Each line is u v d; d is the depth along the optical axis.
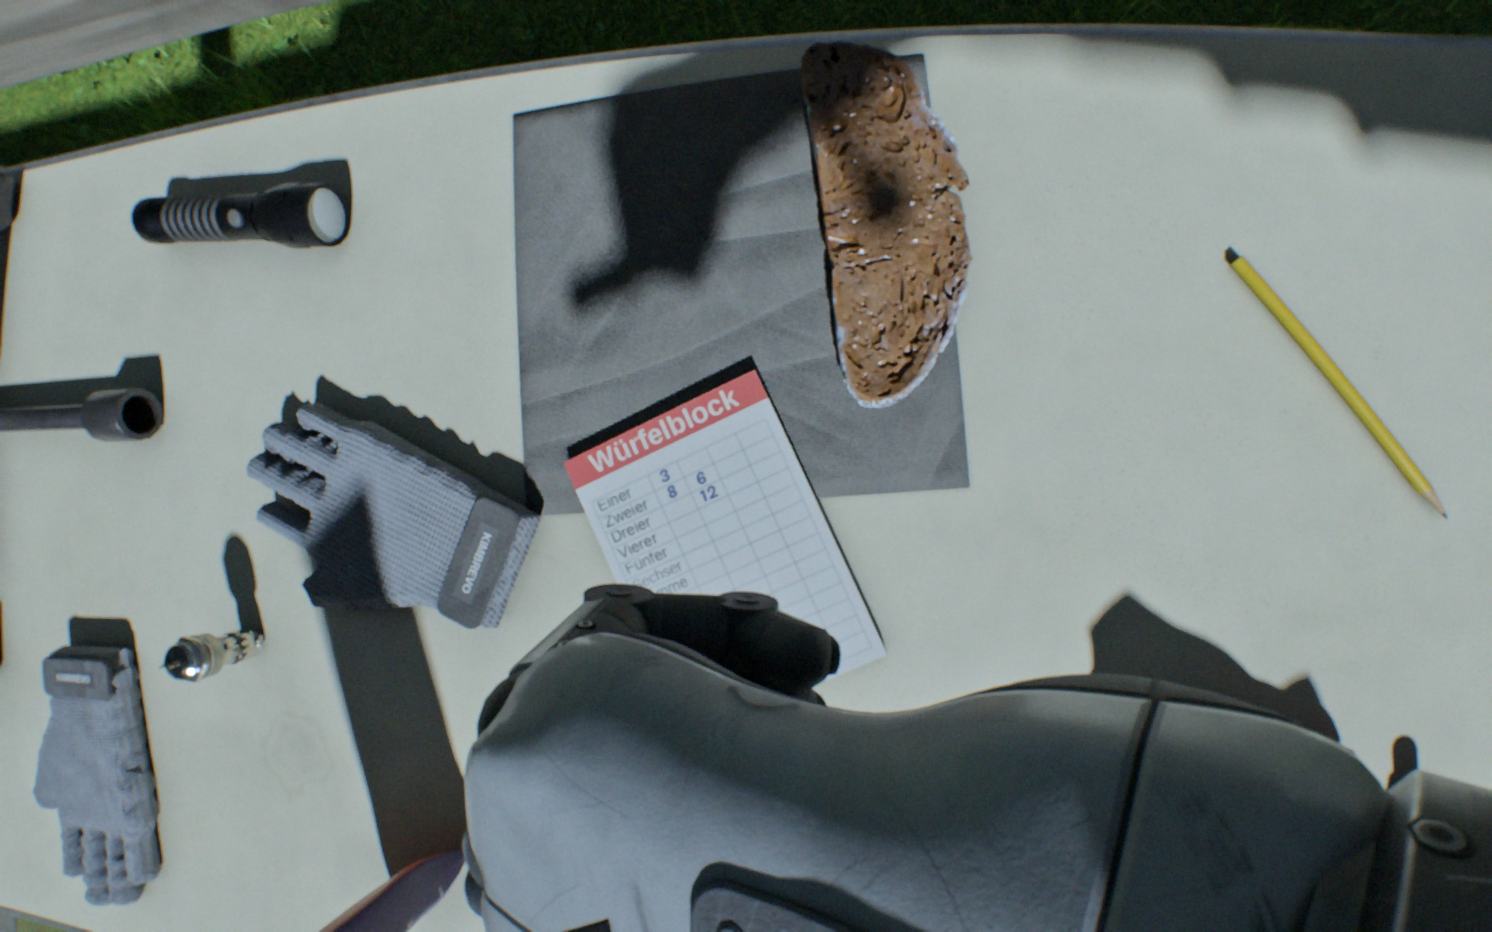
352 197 0.349
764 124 0.316
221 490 0.356
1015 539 0.297
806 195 0.313
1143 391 0.291
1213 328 0.287
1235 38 0.288
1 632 0.382
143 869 0.344
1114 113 0.295
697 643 0.131
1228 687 0.281
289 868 0.344
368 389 0.344
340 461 0.323
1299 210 0.282
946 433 0.301
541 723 0.077
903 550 0.304
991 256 0.302
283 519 0.327
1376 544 0.273
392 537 0.316
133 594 0.364
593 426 0.324
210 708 0.354
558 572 0.326
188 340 0.363
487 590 0.307
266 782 0.347
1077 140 0.297
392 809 0.336
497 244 0.336
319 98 0.355
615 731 0.073
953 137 0.288
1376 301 0.276
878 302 0.294
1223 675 0.282
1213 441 0.286
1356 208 0.278
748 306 0.316
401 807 0.335
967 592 0.299
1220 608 0.283
